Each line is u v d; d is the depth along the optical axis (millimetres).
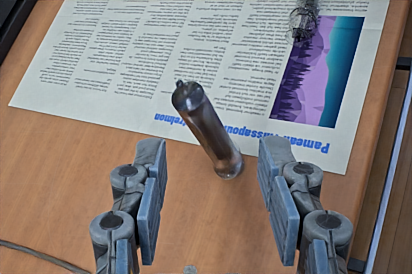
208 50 314
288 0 304
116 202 155
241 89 288
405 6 268
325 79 266
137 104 320
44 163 333
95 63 357
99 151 316
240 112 281
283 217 137
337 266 112
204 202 265
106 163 309
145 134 306
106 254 128
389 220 933
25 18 424
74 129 336
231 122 281
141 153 176
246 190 257
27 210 320
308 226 126
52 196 316
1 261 309
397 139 839
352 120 248
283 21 298
